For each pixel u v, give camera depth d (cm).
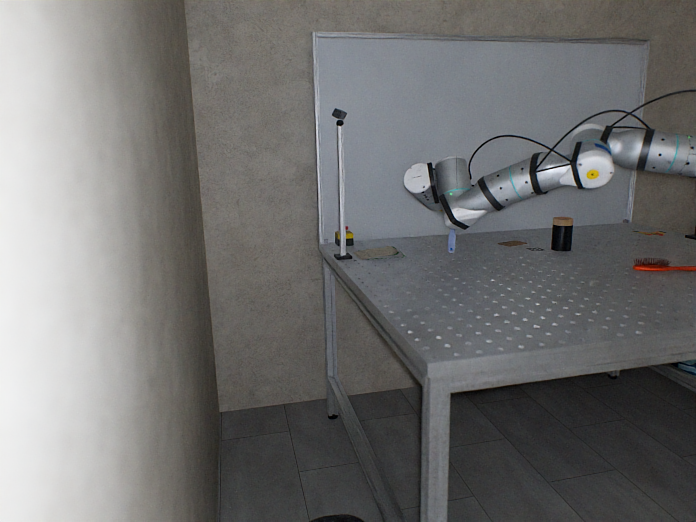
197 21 212.2
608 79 242.5
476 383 109.9
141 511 59.6
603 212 257.9
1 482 26.7
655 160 131.8
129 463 55.5
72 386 38.9
